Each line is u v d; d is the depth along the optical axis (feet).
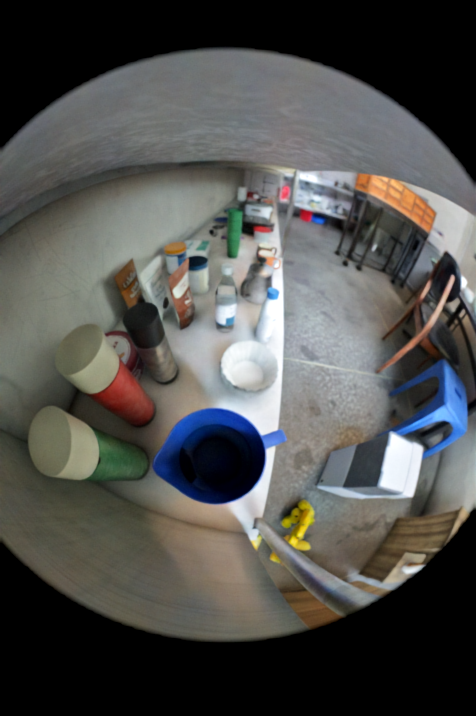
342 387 2.808
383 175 0.339
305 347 3.314
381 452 1.135
